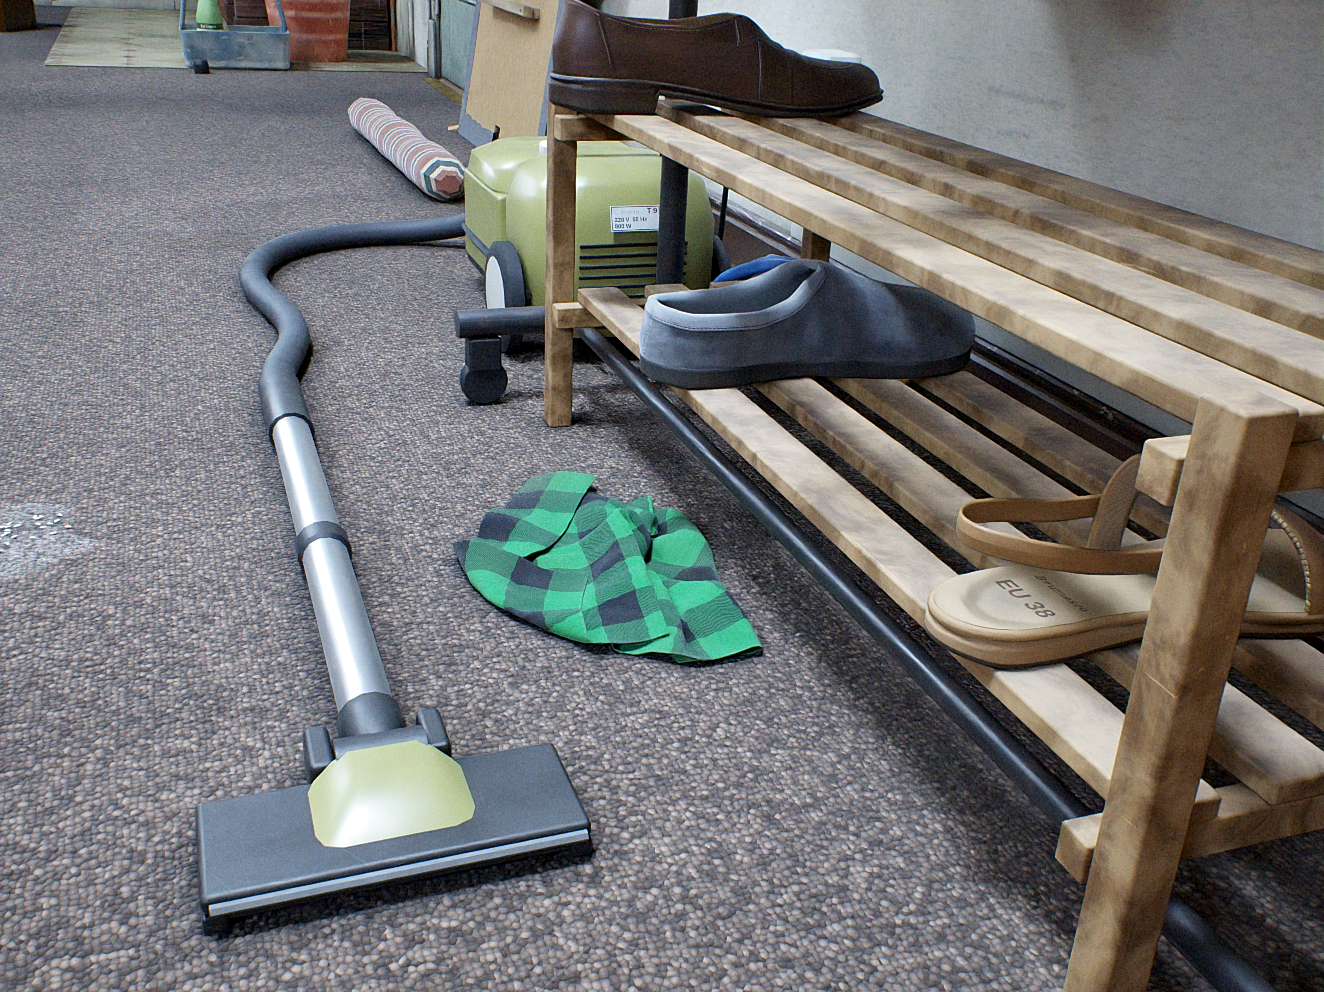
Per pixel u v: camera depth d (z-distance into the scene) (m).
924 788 0.731
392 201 2.089
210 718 0.759
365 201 2.078
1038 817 0.712
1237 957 0.499
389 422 1.204
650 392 1.055
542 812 0.662
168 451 1.116
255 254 1.615
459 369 1.351
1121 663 0.607
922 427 0.879
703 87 1.029
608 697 0.799
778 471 0.797
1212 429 0.418
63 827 0.667
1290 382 0.498
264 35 3.479
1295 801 0.537
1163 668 0.451
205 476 1.072
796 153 0.892
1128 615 0.610
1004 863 0.676
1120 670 0.608
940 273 0.602
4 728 0.742
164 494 1.036
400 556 0.958
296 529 0.941
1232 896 0.662
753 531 1.027
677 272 1.266
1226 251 0.691
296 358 1.281
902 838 0.690
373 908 0.623
